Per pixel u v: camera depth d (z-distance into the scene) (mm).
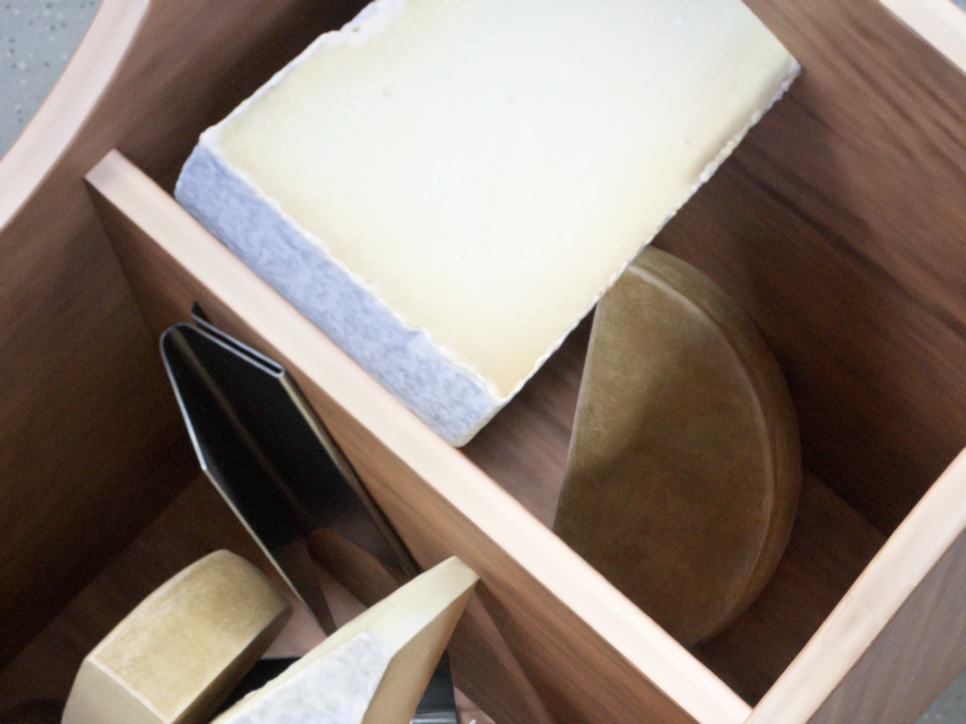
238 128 626
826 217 737
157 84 685
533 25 651
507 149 645
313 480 752
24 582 861
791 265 784
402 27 641
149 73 677
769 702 639
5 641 886
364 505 740
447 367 636
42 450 796
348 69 636
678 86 660
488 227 641
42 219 688
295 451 739
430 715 899
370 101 636
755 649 910
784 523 847
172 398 848
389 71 639
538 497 920
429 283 635
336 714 661
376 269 632
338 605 910
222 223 647
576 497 860
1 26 992
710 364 827
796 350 838
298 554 766
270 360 691
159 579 911
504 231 642
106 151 689
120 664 727
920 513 607
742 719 664
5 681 902
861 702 712
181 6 665
